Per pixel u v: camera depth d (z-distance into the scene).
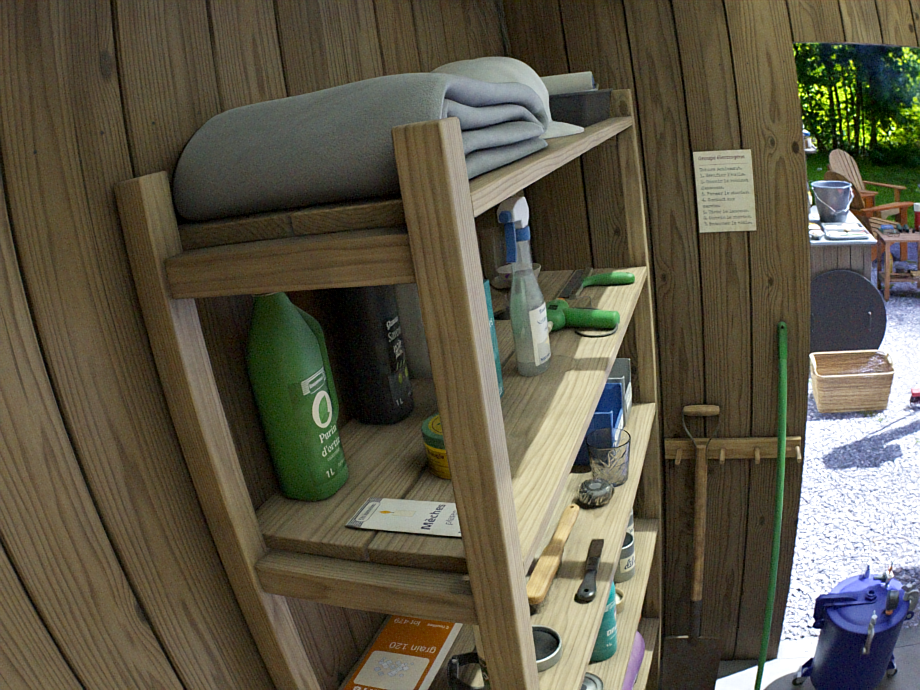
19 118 0.495
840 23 1.478
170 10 0.668
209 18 0.737
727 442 1.950
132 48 0.622
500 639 0.644
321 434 0.798
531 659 0.675
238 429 0.794
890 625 1.699
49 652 0.493
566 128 1.079
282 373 0.759
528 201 1.921
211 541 0.736
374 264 0.555
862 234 4.149
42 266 0.535
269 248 0.582
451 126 0.509
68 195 0.561
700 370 1.928
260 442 0.832
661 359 1.955
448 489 0.802
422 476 0.839
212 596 0.727
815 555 2.683
